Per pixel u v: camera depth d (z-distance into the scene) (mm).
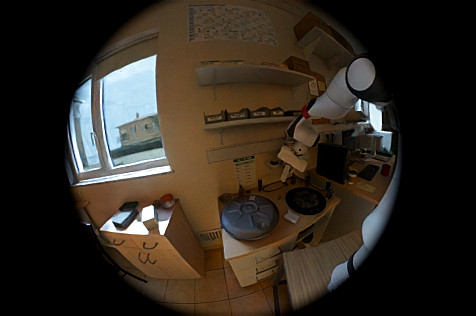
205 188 752
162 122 602
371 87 80
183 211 747
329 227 638
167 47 488
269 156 820
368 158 758
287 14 582
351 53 545
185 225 680
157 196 677
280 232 396
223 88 649
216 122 505
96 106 481
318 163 828
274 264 430
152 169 723
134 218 457
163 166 758
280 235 379
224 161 746
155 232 384
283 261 294
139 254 365
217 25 517
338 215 567
